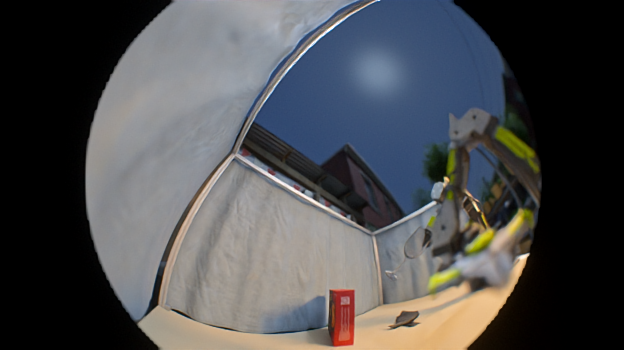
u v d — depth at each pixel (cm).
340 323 21.8
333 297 32.5
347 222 91.7
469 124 11.3
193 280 20.1
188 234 26.9
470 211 27.5
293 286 42.5
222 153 43.2
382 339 14.0
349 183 426.5
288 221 60.3
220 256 30.9
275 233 51.3
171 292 11.2
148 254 7.4
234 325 17.8
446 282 6.9
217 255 30.2
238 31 7.0
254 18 6.2
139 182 6.5
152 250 9.1
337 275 59.7
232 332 14.3
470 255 6.1
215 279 25.0
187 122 12.9
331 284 54.7
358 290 60.9
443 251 13.2
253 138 187.5
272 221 54.1
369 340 15.7
